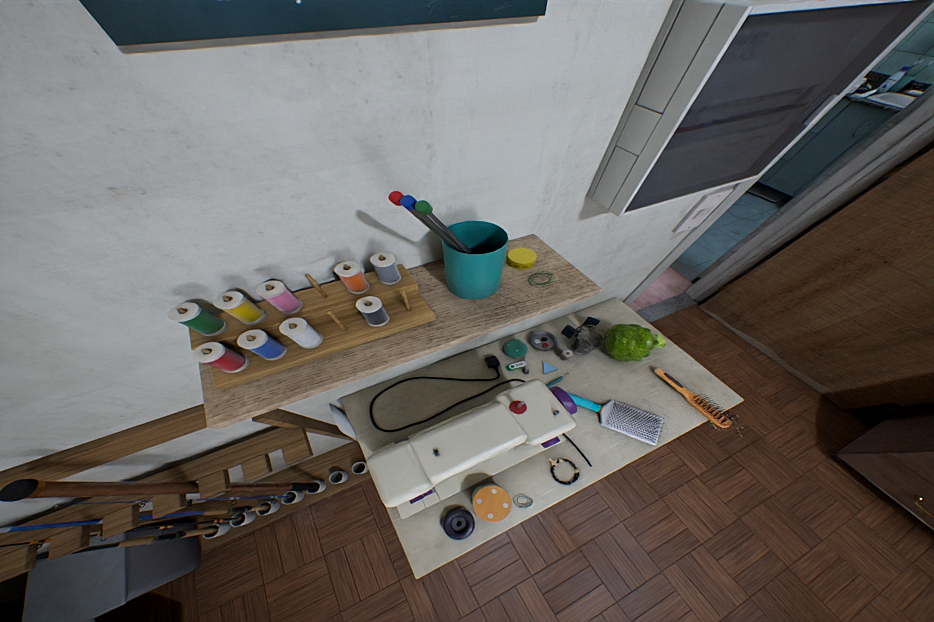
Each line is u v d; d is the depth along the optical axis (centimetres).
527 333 94.2
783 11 25.8
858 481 133.6
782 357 164.6
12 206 21.7
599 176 43.9
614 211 44.8
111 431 51.5
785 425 148.1
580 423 77.6
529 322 91.2
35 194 21.6
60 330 31.5
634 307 192.3
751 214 255.6
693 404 79.8
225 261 32.3
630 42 29.5
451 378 84.1
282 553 116.0
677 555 117.2
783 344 160.9
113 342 35.6
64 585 86.7
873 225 113.7
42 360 33.8
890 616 107.6
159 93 19.8
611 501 127.8
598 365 87.7
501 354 89.6
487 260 34.3
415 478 46.5
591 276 79.1
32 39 16.2
